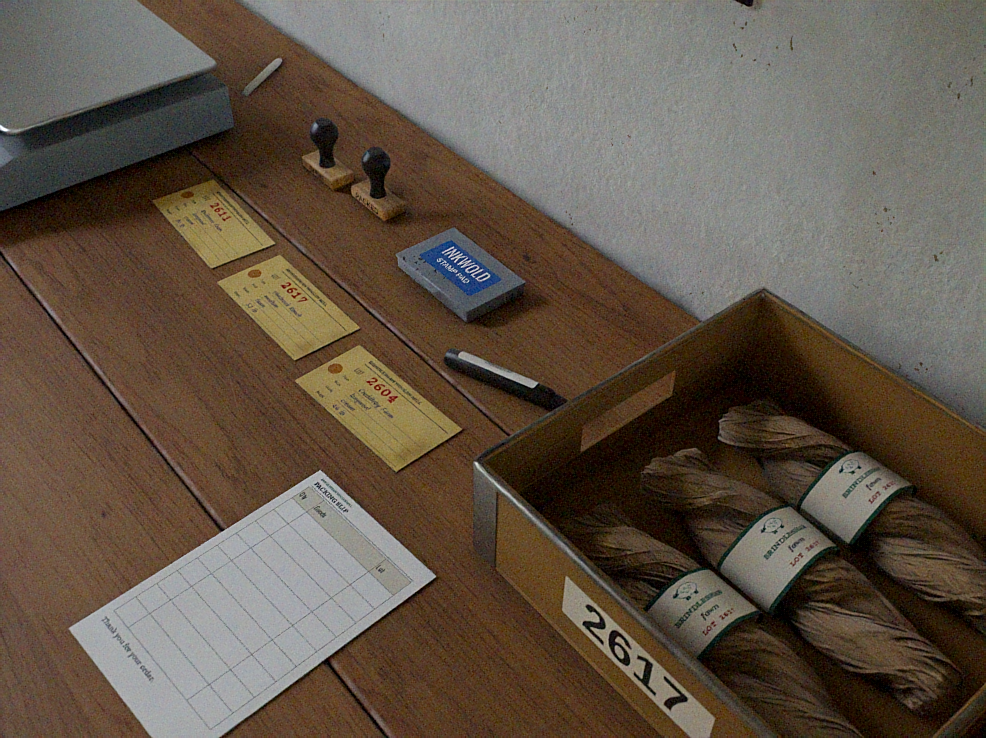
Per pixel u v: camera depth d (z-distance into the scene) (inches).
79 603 30.01
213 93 46.20
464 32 44.51
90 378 36.57
